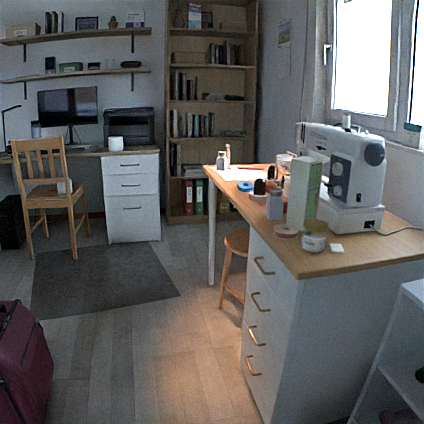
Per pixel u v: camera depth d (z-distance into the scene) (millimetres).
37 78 2371
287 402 951
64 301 1807
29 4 2292
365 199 910
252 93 2745
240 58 2658
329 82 1847
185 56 2511
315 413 1019
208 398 1218
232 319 1725
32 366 922
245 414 1139
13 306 1011
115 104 2794
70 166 2812
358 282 826
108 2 2451
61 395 1161
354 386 1011
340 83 1821
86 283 2011
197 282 2076
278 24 2279
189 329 1640
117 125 2443
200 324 1681
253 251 1105
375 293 859
